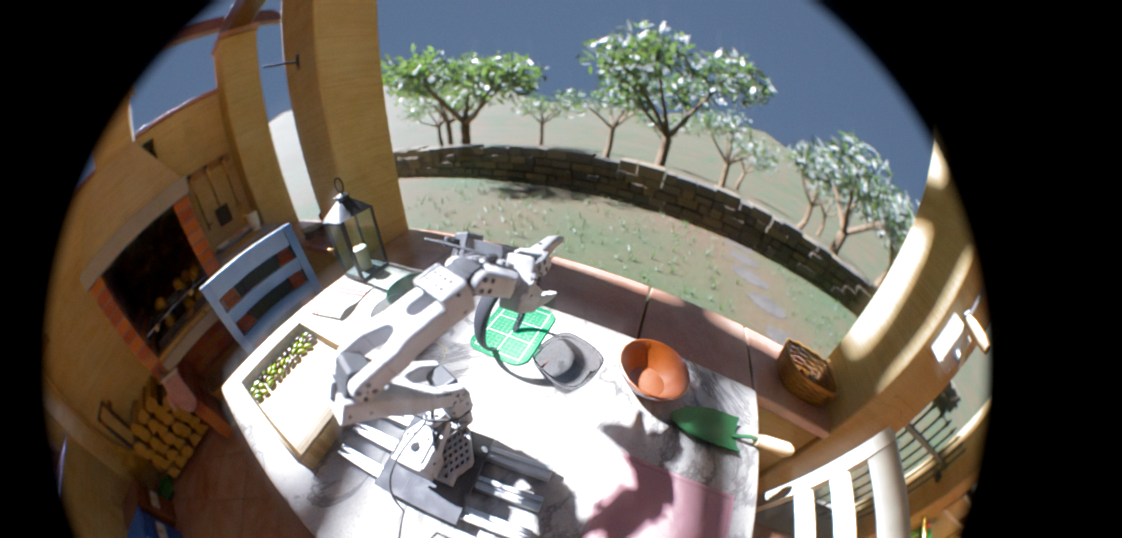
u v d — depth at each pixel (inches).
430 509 12.65
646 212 130.21
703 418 16.52
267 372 19.19
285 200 47.17
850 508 8.40
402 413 9.44
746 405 17.45
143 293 21.49
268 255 26.61
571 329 22.63
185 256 30.54
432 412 13.39
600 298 26.79
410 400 9.48
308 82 14.35
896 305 8.01
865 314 12.83
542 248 11.85
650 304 26.45
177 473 31.31
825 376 18.05
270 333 49.50
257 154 33.22
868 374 11.75
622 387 18.85
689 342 22.96
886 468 6.23
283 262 46.44
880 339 10.40
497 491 13.62
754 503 12.53
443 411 13.15
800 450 19.86
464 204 129.21
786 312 76.78
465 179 171.03
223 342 48.98
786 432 20.10
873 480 7.21
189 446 35.59
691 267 90.64
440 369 12.12
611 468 15.07
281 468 14.13
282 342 20.42
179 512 27.25
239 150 28.37
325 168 24.32
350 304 24.81
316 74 13.46
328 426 14.98
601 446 16.03
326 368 19.53
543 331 22.31
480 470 14.22
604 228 108.75
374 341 8.78
